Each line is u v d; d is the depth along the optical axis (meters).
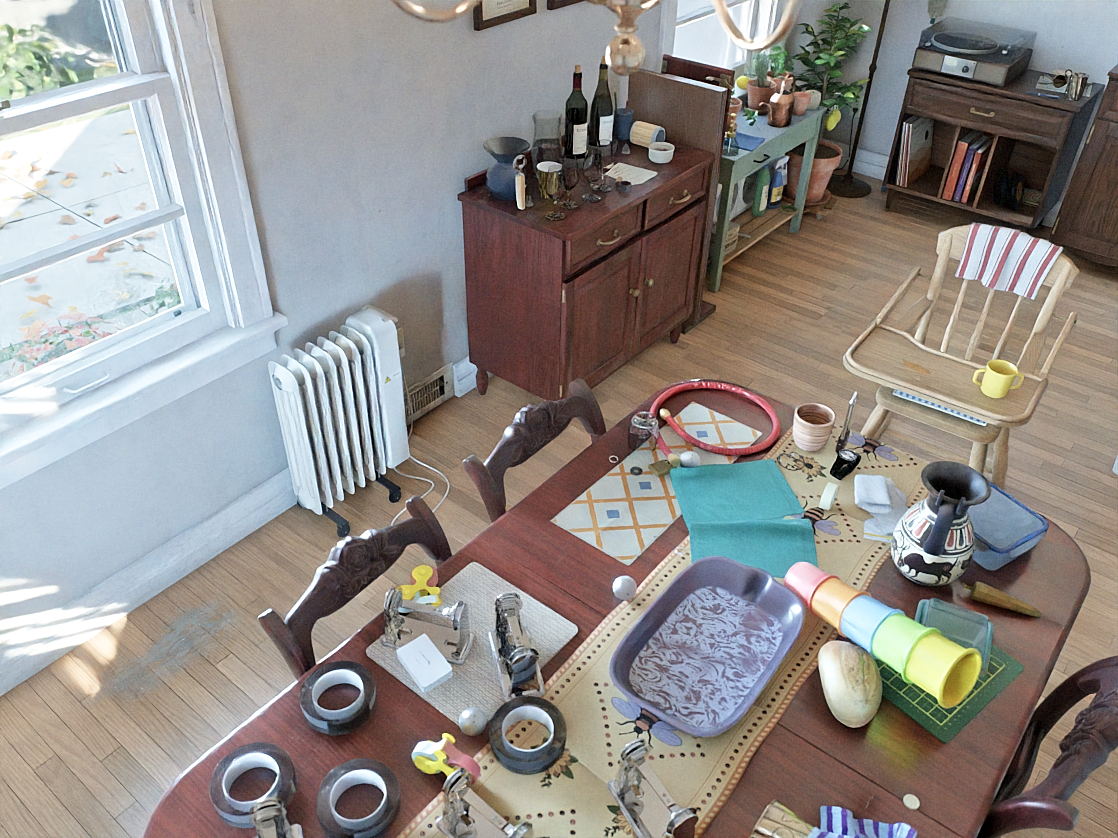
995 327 3.899
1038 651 1.593
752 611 1.639
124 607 2.574
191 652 2.489
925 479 1.601
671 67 3.506
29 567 2.312
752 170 3.901
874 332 2.409
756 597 1.661
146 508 2.526
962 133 4.405
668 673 1.530
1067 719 2.371
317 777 1.381
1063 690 1.608
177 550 2.656
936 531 1.561
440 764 1.350
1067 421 3.384
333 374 2.590
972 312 3.995
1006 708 1.500
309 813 1.336
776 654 1.555
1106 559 2.828
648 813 1.336
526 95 3.085
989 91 4.178
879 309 4.001
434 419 3.325
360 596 2.656
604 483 1.919
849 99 4.315
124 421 2.339
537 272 2.915
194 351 2.427
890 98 4.912
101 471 2.365
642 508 1.861
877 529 1.820
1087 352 3.757
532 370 3.160
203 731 2.298
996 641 1.609
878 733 1.459
